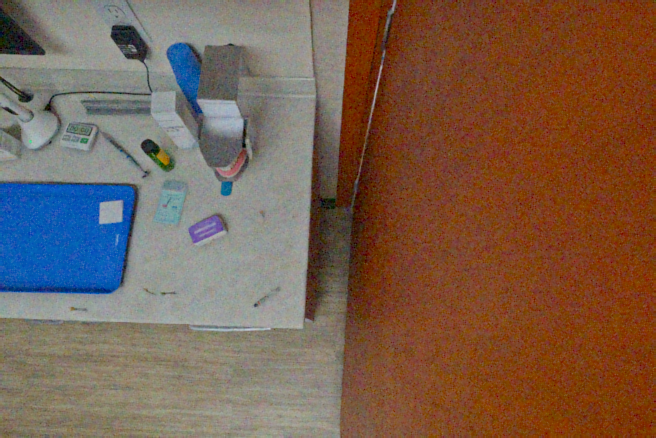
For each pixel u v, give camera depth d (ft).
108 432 4.891
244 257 2.574
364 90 2.895
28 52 2.288
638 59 0.324
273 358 5.136
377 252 2.114
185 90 2.545
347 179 4.645
